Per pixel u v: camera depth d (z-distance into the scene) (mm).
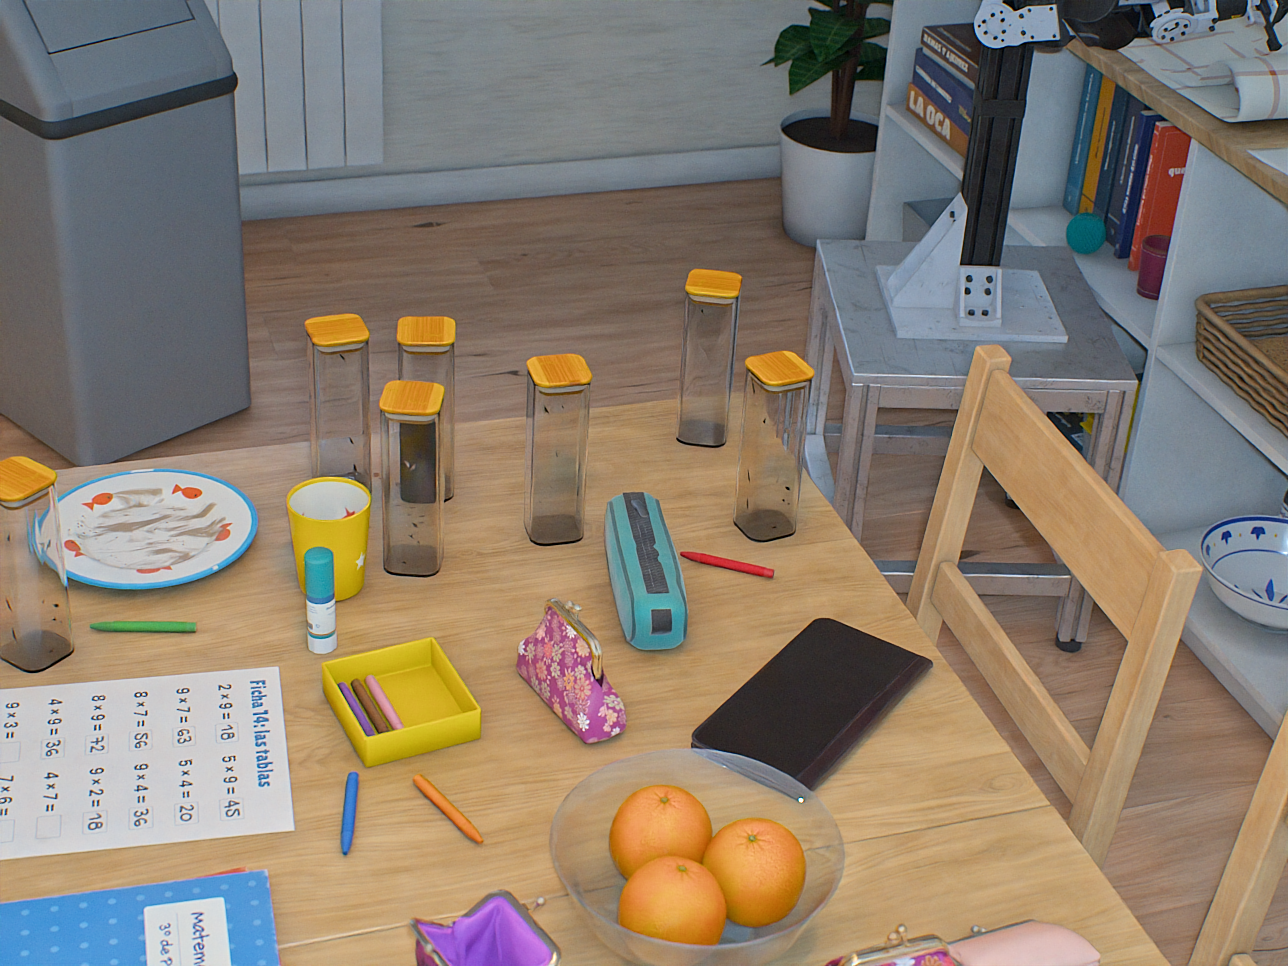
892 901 1521
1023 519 3412
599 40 4321
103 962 1410
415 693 1702
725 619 1822
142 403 3388
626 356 3836
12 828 1537
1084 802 1789
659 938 1383
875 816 1603
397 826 1564
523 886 1514
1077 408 2868
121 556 1846
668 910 1382
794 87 4001
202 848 1531
